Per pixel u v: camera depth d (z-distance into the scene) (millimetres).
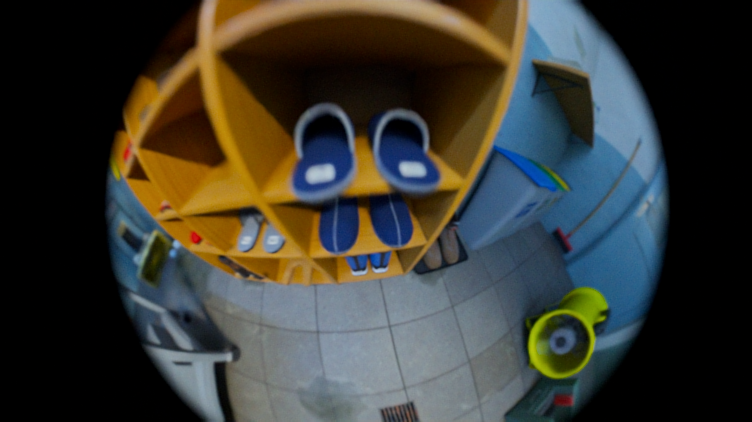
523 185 343
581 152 355
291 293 441
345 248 260
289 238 197
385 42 89
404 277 569
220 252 194
